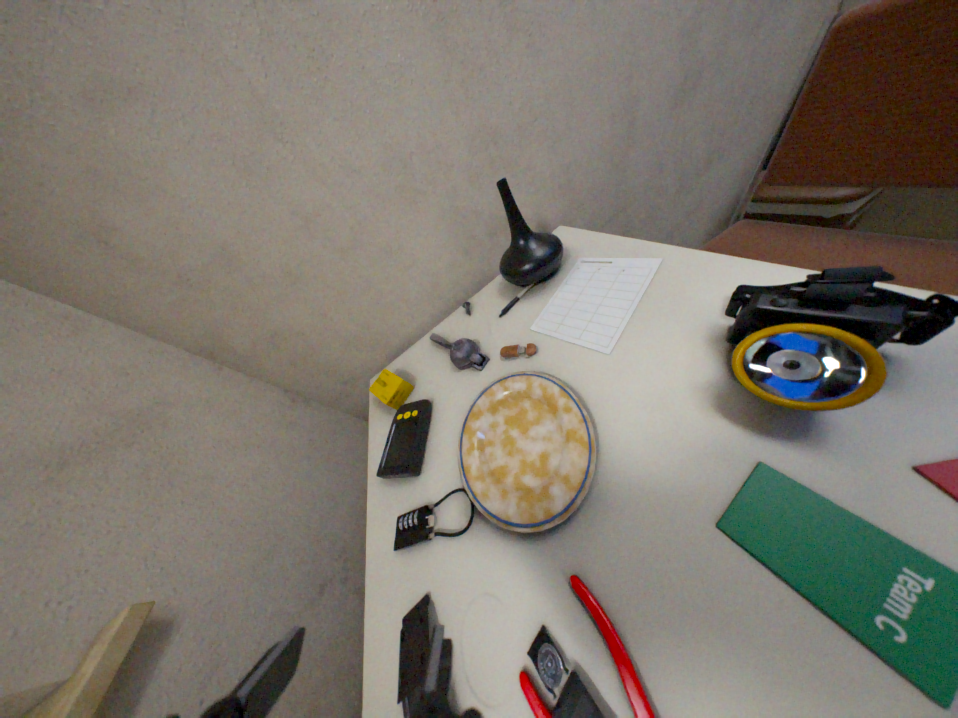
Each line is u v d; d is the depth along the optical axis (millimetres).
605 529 209
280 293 442
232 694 106
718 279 298
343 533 448
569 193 588
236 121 316
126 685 211
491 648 199
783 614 145
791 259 497
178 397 375
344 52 323
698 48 530
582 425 257
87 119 271
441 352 510
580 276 432
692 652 153
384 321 562
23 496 227
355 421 674
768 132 783
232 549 317
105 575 235
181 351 422
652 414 244
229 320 431
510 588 217
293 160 357
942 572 129
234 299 418
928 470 149
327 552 406
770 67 643
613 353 308
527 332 414
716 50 550
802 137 456
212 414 398
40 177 278
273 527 368
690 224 874
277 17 287
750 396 215
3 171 266
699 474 200
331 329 519
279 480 417
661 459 219
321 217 408
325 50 315
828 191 665
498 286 561
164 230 340
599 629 177
